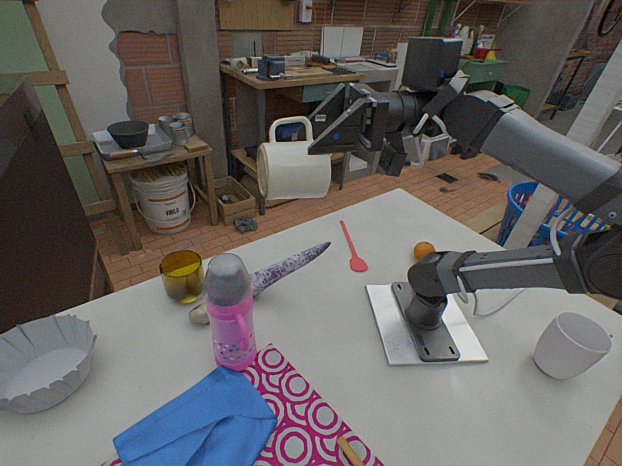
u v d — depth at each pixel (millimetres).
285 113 2496
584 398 556
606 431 1258
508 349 623
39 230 887
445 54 425
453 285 535
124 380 521
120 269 1739
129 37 1679
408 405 523
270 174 446
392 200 1038
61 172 1168
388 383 550
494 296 732
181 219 1989
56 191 1078
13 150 829
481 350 606
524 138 389
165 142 1813
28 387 501
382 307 670
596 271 372
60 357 542
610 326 688
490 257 496
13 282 704
